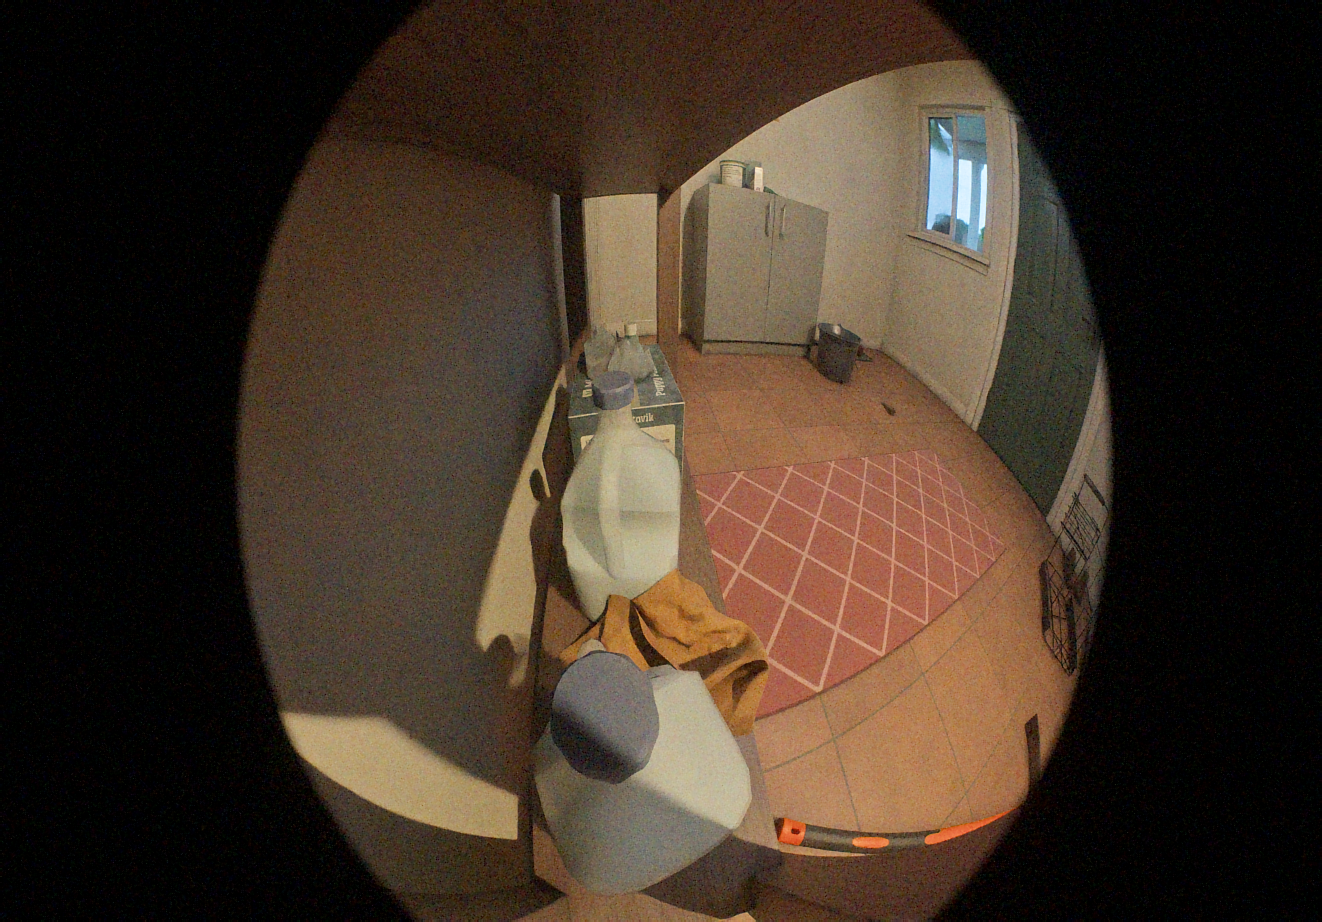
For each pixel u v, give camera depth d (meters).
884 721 0.401
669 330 0.793
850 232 1.761
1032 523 0.681
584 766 0.078
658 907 0.144
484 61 0.055
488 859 0.139
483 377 0.338
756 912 0.132
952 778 0.244
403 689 0.131
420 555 0.191
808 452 1.059
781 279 1.542
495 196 0.310
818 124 1.333
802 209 1.338
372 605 0.120
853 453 1.065
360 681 0.088
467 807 0.151
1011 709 0.253
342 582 0.093
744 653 0.291
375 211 0.100
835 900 0.059
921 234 1.468
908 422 1.299
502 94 0.090
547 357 0.658
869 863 0.076
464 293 0.271
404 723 0.119
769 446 1.079
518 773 0.276
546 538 0.595
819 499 0.870
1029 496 0.824
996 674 0.348
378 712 0.095
